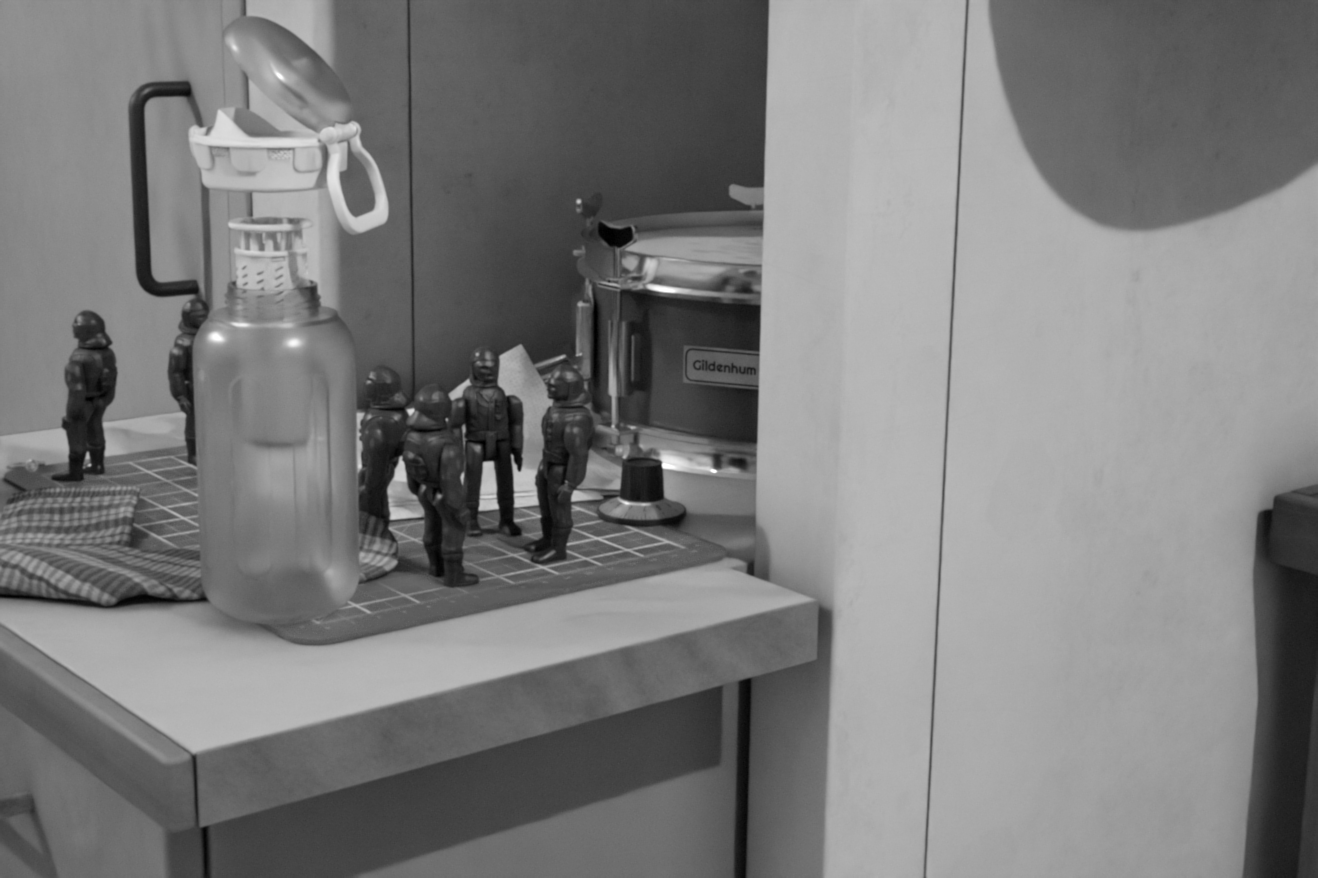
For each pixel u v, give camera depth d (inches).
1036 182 38.25
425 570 37.69
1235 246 42.60
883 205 35.80
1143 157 40.12
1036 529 40.19
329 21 49.32
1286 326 44.33
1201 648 44.59
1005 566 39.80
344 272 50.88
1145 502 42.29
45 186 63.16
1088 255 39.62
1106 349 40.52
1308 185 43.85
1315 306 44.89
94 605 35.71
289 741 30.07
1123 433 41.38
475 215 53.04
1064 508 40.62
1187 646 44.23
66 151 61.53
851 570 37.04
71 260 62.33
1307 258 44.35
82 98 60.08
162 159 56.39
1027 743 41.30
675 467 45.96
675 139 56.79
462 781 35.66
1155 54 39.76
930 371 37.37
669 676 34.67
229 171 32.52
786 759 38.65
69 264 62.49
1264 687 46.48
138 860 33.19
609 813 38.01
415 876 35.40
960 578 39.01
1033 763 41.55
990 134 37.20
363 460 37.85
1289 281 44.08
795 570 37.72
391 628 34.54
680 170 57.11
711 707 39.18
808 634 36.64
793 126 36.18
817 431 36.74
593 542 39.68
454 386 53.63
